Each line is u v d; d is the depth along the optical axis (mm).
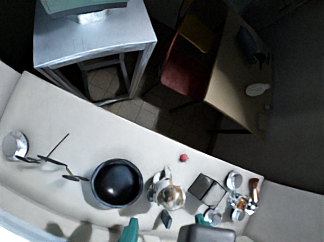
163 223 330
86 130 312
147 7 1336
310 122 629
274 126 906
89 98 1056
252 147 1037
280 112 892
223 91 781
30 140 254
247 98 865
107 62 1127
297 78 807
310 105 657
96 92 1205
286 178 655
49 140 275
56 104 287
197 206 406
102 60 1240
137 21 402
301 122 694
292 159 670
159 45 1477
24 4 554
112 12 372
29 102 258
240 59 883
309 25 726
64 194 274
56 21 303
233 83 822
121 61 1175
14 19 551
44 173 261
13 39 644
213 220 379
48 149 272
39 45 284
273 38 1175
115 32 373
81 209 285
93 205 298
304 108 698
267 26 1318
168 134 1432
